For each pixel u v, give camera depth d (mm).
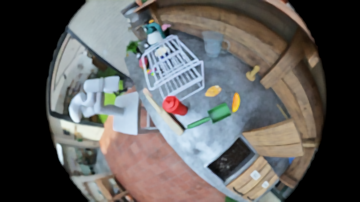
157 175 1058
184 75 467
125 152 1320
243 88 372
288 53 97
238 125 329
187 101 418
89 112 310
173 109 252
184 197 797
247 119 325
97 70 3709
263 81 327
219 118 350
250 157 272
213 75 429
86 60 2441
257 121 306
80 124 781
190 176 972
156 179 1027
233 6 171
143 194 876
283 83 221
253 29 194
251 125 310
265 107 311
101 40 554
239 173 243
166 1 356
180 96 434
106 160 1351
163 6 440
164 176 1036
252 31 207
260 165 208
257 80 362
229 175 272
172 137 379
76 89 1340
